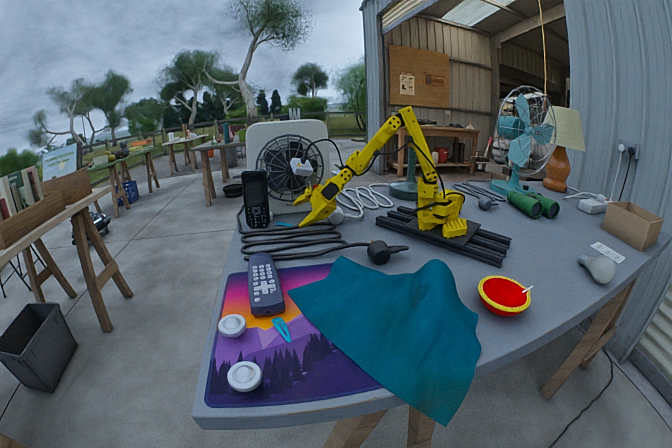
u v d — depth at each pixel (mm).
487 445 623
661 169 471
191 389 950
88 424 664
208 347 294
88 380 875
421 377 237
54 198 863
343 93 14890
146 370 1010
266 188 590
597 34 596
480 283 338
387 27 3179
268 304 340
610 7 421
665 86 321
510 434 629
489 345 265
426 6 2157
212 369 262
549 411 646
